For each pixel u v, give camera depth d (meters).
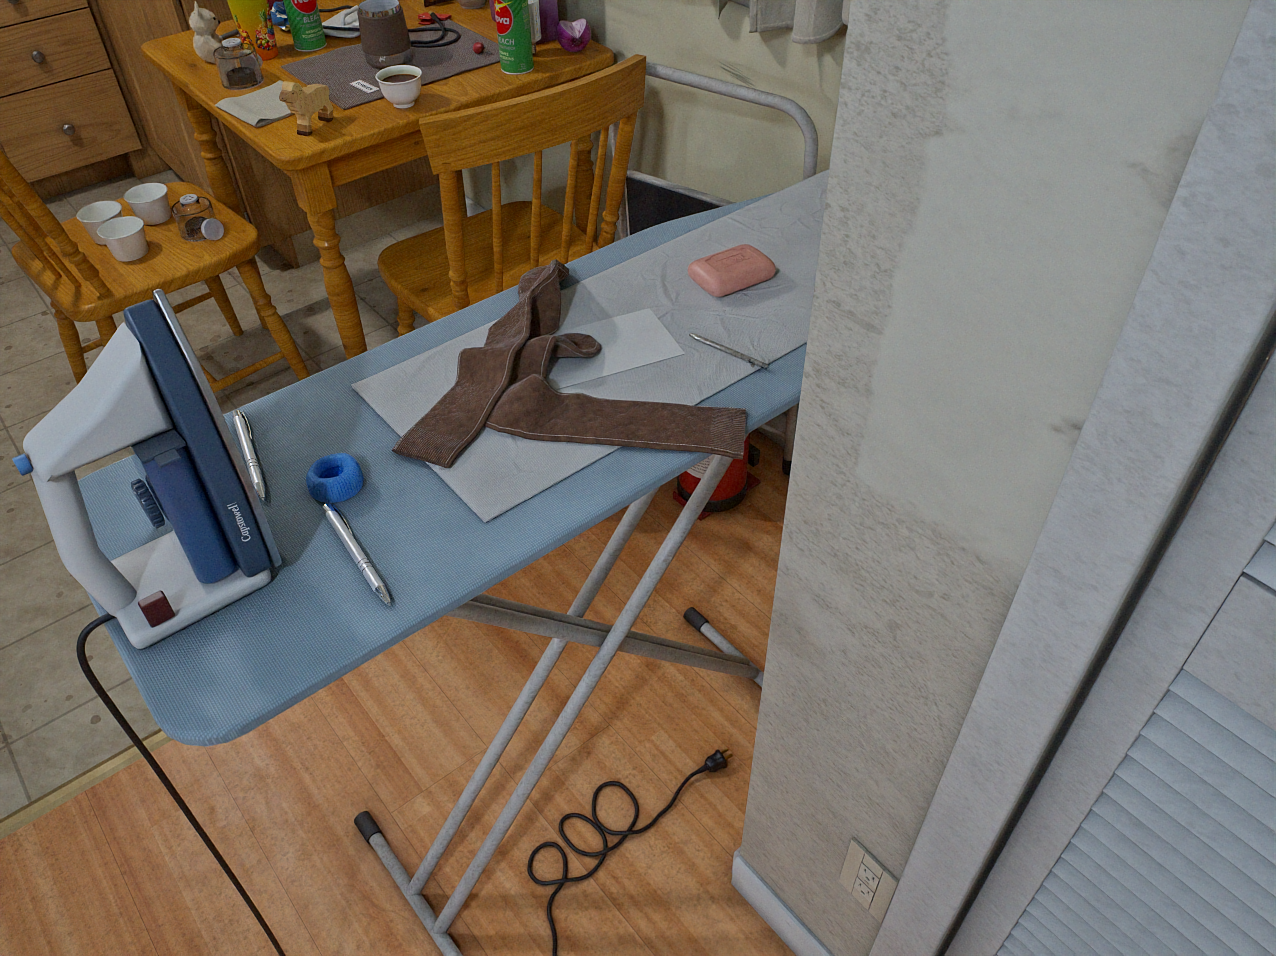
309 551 0.852
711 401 0.991
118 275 1.962
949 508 0.758
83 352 2.282
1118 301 0.566
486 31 2.109
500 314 1.108
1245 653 0.634
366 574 0.821
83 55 2.906
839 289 0.743
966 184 0.611
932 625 0.842
